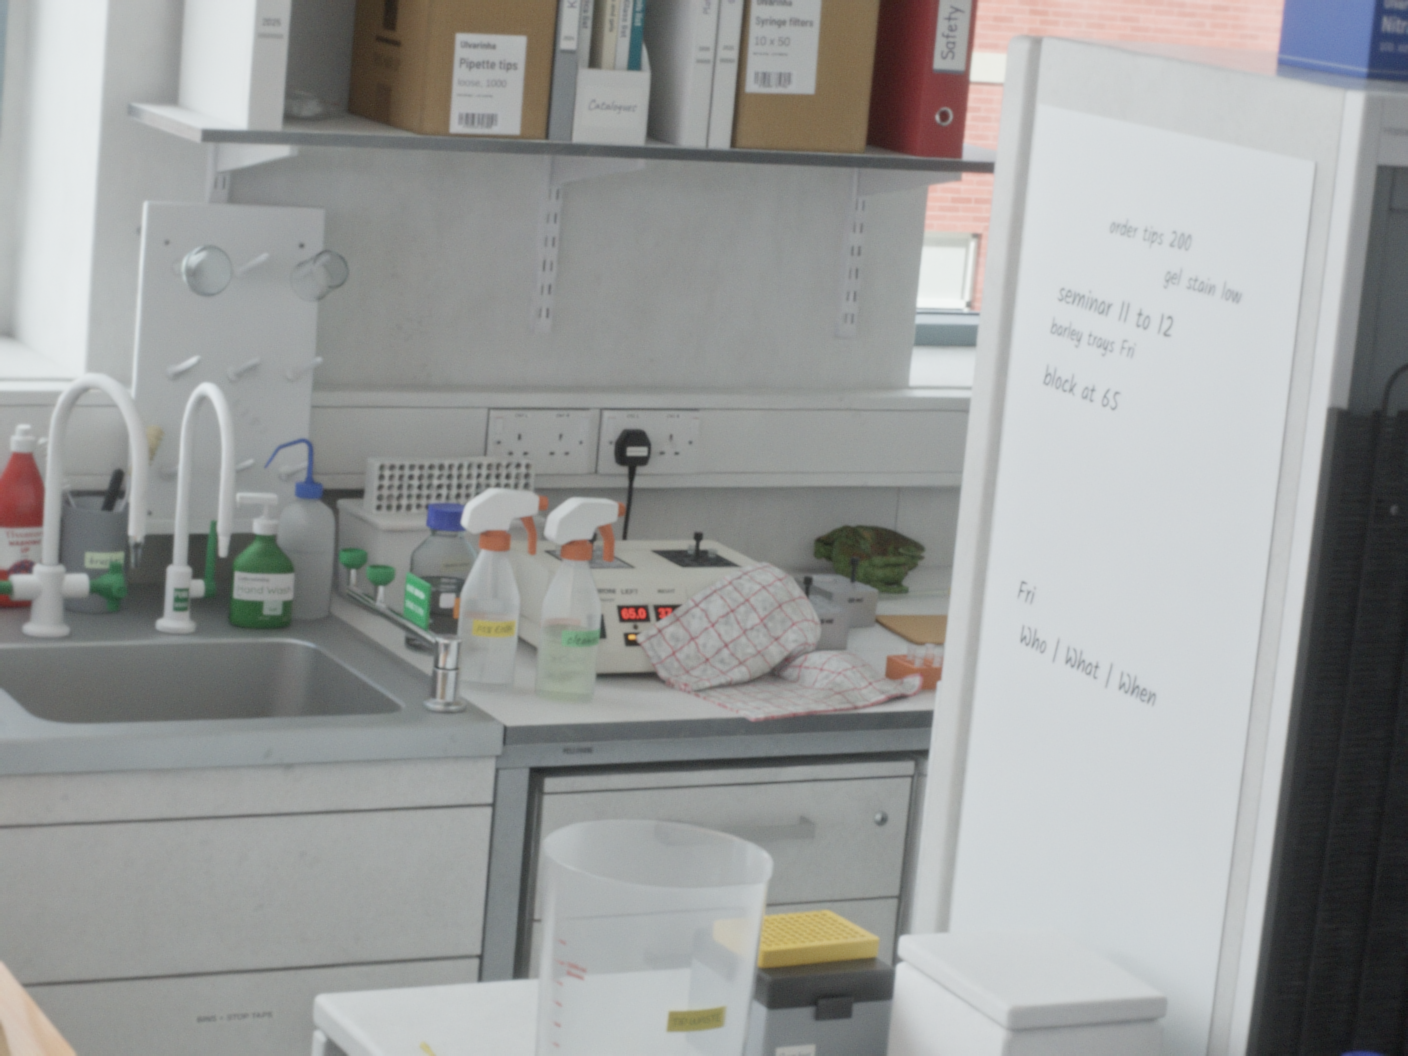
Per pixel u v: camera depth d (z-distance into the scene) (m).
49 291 4.687
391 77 4.460
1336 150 2.918
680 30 4.558
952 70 4.704
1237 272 3.040
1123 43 3.292
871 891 4.429
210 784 3.950
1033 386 3.326
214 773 3.949
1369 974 3.065
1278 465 2.991
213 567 4.383
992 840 3.396
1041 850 3.320
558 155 4.464
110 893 3.922
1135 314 3.176
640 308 4.899
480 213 4.760
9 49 4.772
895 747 4.373
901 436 5.063
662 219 4.885
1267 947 3.009
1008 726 3.369
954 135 4.727
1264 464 3.009
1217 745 3.072
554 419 4.798
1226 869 3.061
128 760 3.886
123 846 3.917
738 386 4.994
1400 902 3.064
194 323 4.504
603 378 4.896
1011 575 3.363
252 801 3.977
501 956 4.184
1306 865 3.009
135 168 4.529
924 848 3.512
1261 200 3.008
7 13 4.750
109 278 4.544
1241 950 3.046
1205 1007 3.090
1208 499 3.081
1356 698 3.037
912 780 4.450
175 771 3.927
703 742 4.248
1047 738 3.310
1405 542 3.026
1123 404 3.195
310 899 4.035
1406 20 3.101
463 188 4.741
